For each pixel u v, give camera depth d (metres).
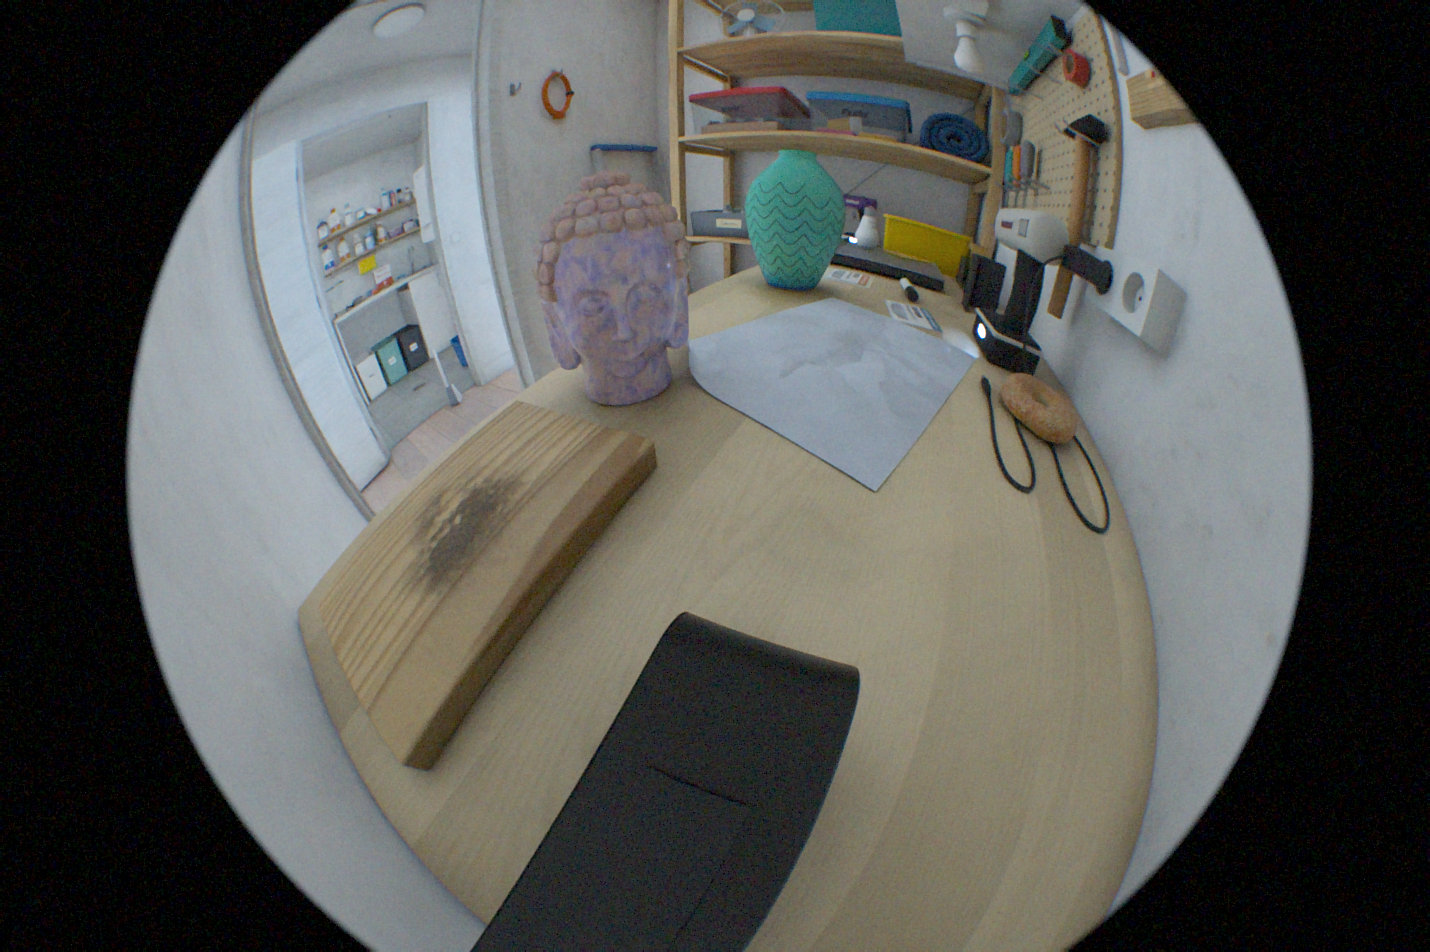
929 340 0.352
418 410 1.980
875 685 0.113
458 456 0.183
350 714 0.075
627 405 0.247
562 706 0.107
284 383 0.373
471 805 0.067
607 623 0.134
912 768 0.085
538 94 0.611
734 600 0.143
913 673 0.114
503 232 0.841
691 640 0.062
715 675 0.057
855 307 0.417
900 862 0.056
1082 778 0.051
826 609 0.139
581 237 0.158
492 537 0.142
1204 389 0.064
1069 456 0.210
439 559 0.130
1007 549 0.152
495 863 0.051
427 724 0.077
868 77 0.643
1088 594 0.121
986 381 0.274
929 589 0.141
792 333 0.339
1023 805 0.057
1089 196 0.168
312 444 0.477
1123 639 0.092
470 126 1.072
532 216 0.911
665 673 0.057
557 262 0.167
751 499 0.184
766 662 0.059
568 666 0.119
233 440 0.089
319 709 0.065
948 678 0.109
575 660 0.122
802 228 0.369
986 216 0.600
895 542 0.162
